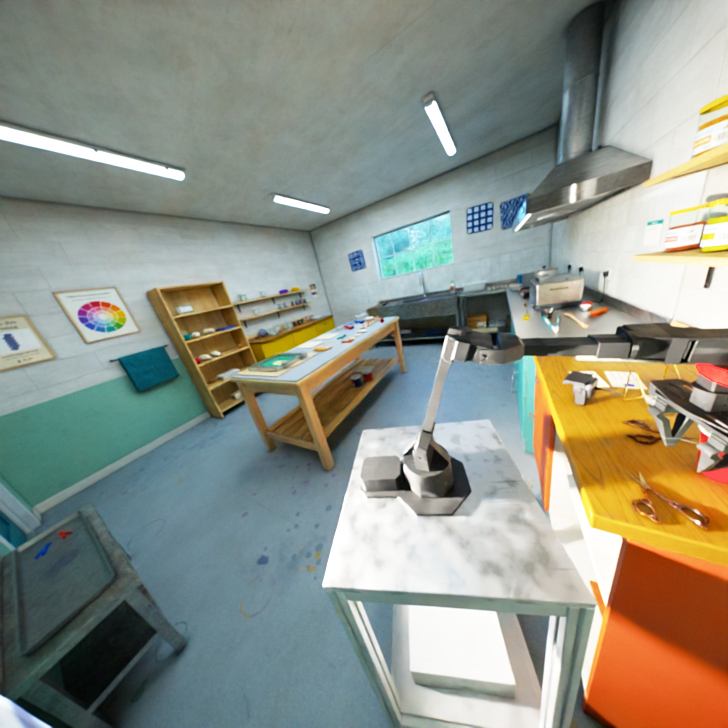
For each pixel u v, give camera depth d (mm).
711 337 285
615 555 681
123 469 2529
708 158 636
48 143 1511
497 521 488
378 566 457
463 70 1748
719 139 684
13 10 945
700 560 384
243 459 2244
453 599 404
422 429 539
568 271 2478
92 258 2420
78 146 1617
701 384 326
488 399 2322
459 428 783
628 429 610
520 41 1610
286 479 1874
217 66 1332
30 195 2050
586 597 360
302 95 1652
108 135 1623
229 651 994
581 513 801
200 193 2641
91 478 2383
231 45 1243
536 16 1459
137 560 1482
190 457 2473
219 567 1333
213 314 3426
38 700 711
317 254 5351
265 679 898
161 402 2889
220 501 1802
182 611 1168
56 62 1147
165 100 1464
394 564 454
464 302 4169
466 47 1564
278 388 1780
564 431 649
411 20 1319
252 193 2910
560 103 2458
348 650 924
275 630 1026
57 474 2204
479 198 3531
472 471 615
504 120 2542
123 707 908
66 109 1383
